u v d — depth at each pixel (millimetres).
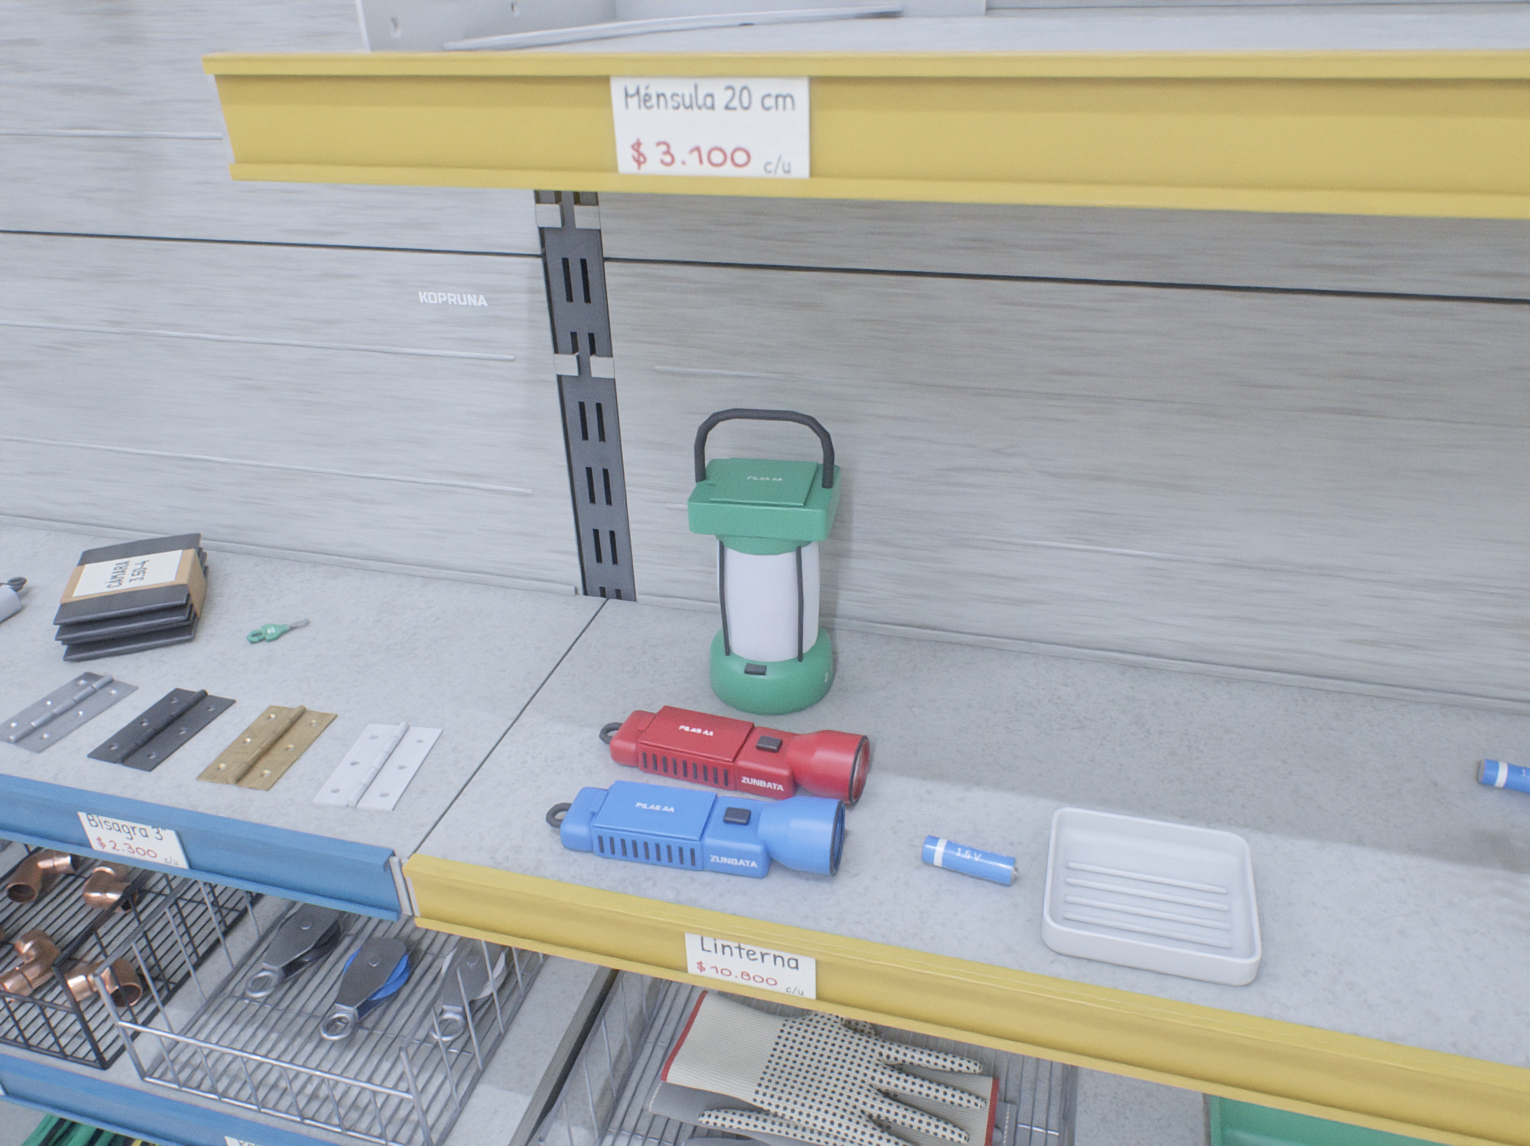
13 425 958
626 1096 896
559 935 616
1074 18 543
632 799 636
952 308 695
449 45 464
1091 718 726
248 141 435
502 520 867
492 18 500
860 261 697
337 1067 869
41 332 901
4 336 913
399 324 808
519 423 820
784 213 695
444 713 751
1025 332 690
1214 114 343
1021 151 363
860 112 370
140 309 863
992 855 603
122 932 993
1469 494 666
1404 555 693
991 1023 558
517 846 640
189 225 815
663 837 612
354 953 939
